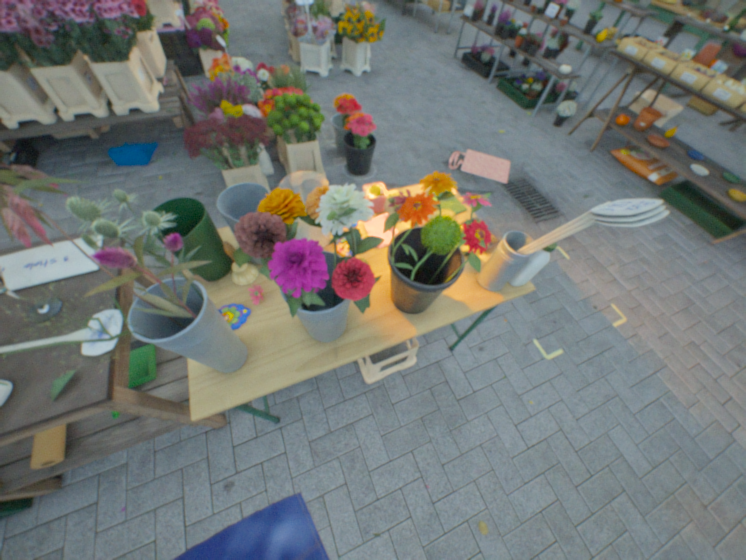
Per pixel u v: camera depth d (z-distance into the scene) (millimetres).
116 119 1935
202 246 723
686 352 1653
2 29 1421
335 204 434
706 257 2115
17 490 932
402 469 1231
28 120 1876
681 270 2019
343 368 1457
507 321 1685
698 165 2347
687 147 2509
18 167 318
